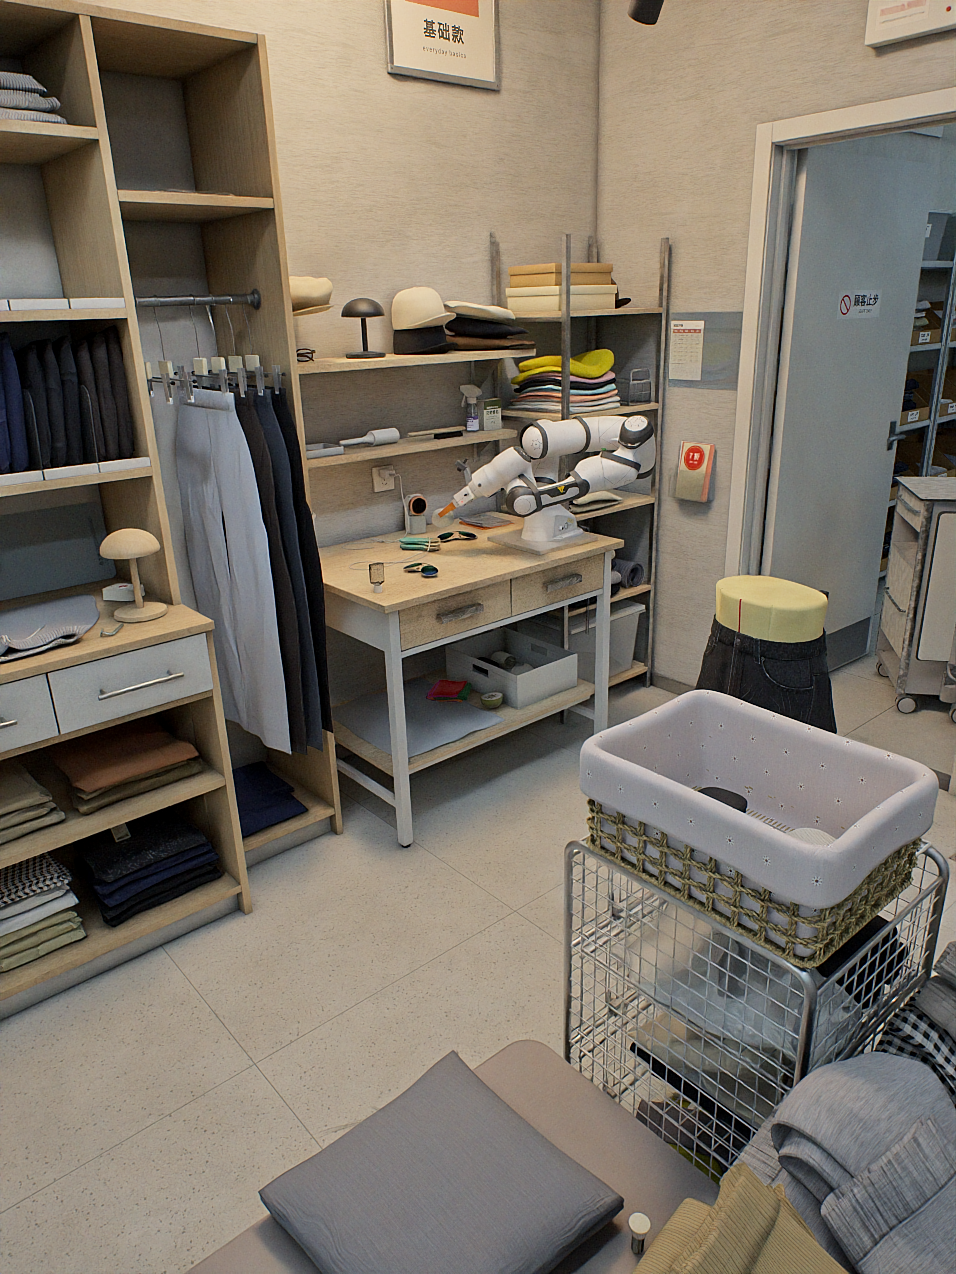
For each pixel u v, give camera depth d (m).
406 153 2.911
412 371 3.141
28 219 2.262
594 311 3.114
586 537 3.043
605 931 1.552
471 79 2.980
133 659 2.086
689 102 3.098
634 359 3.555
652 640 3.862
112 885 2.277
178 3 2.366
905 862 1.266
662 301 3.332
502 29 3.027
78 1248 1.623
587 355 3.355
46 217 2.287
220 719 2.295
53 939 2.228
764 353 3.162
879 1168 0.938
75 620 2.200
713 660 1.800
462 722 3.008
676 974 1.419
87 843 2.411
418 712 3.096
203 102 2.352
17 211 2.242
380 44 2.759
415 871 2.678
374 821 2.946
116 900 2.286
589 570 3.024
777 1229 0.826
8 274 2.264
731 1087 1.432
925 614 3.332
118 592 2.350
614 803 1.298
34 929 2.180
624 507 3.487
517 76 3.114
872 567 3.980
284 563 2.367
